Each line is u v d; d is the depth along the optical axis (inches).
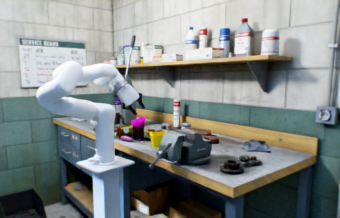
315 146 57.06
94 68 54.01
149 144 66.07
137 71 108.24
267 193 67.93
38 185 108.10
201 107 82.63
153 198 87.81
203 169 48.36
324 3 54.16
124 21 112.22
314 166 58.47
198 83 82.75
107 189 56.47
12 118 99.84
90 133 80.61
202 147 52.27
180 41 87.38
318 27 55.36
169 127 85.28
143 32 102.60
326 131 56.06
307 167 56.86
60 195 113.99
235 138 72.38
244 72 69.80
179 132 52.83
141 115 107.37
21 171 103.74
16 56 98.42
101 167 54.42
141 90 107.33
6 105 98.21
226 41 69.80
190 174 47.93
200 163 50.76
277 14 61.73
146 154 58.32
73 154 94.79
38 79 103.24
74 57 110.57
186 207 78.02
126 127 73.26
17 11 97.08
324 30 54.56
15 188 103.10
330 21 53.71
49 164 109.84
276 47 57.29
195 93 84.14
